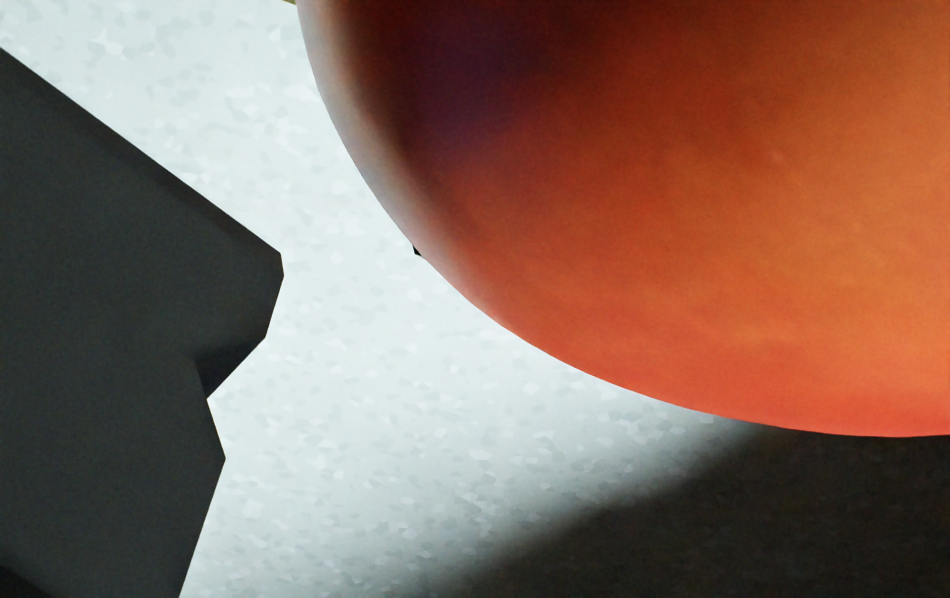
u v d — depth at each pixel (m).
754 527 0.204
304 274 0.183
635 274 0.091
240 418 0.198
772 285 0.086
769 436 0.194
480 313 0.185
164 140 0.173
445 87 0.091
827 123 0.079
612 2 0.081
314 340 0.189
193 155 0.174
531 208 0.092
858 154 0.079
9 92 0.050
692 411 0.192
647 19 0.081
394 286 0.183
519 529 0.207
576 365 0.106
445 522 0.208
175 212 0.052
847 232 0.082
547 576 0.213
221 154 0.173
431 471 0.202
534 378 0.191
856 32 0.076
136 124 0.172
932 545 0.204
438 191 0.097
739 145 0.082
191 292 0.050
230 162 0.174
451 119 0.092
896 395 0.092
